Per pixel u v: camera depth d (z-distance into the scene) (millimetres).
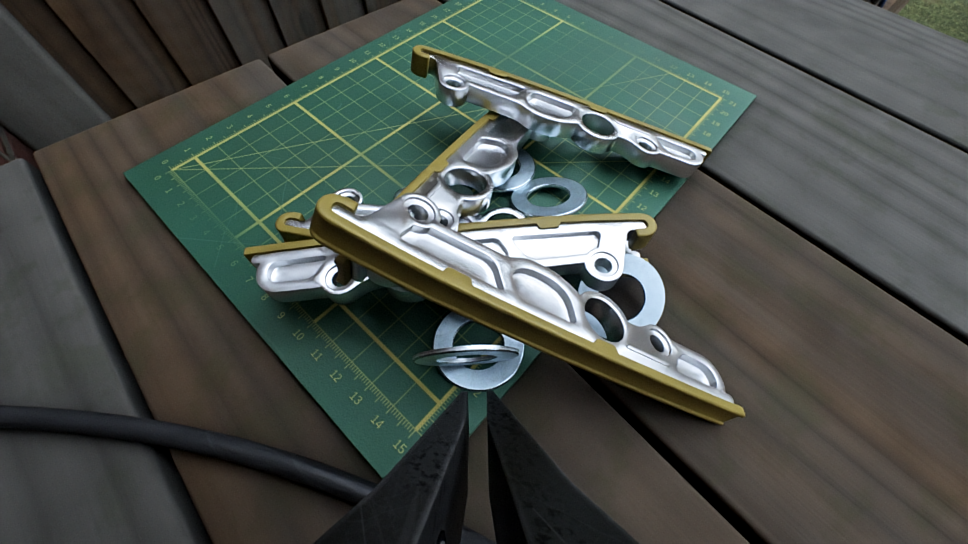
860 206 171
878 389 130
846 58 228
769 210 170
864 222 166
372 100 193
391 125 184
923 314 148
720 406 114
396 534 51
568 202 150
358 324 134
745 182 176
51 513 107
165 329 134
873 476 117
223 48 673
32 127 542
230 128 180
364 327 134
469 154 145
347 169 170
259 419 121
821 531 110
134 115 187
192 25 621
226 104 193
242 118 184
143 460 114
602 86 204
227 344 132
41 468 112
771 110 202
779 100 207
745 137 191
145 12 569
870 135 195
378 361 128
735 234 161
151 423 114
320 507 109
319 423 120
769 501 113
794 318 143
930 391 131
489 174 137
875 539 109
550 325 99
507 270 105
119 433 112
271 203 159
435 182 128
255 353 131
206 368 128
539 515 54
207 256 146
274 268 123
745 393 129
